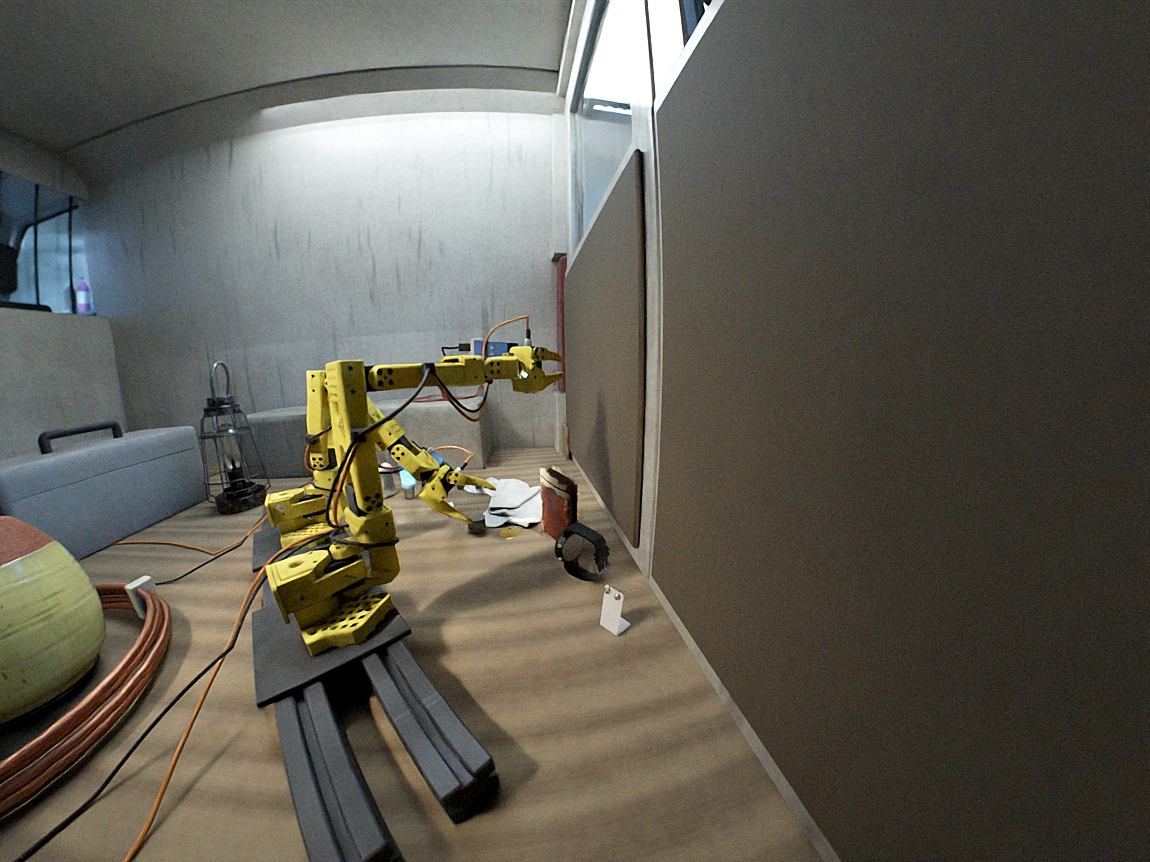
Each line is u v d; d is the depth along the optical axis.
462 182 0.876
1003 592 0.060
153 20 0.267
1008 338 0.060
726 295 0.202
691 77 0.189
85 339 0.640
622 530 0.473
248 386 0.927
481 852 0.126
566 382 0.964
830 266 0.121
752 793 0.151
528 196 0.928
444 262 0.956
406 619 0.326
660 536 0.336
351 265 0.898
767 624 0.171
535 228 0.969
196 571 0.349
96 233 0.605
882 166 0.086
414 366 0.287
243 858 0.091
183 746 0.126
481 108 0.789
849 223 0.107
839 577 0.125
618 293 0.430
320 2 0.395
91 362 0.670
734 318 0.196
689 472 0.271
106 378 0.732
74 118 0.353
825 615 0.130
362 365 0.251
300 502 0.396
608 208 0.440
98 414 0.705
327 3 0.403
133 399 0.821
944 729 0.068
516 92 0.761
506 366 0.386
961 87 0.051
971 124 0.053
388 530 0.284
